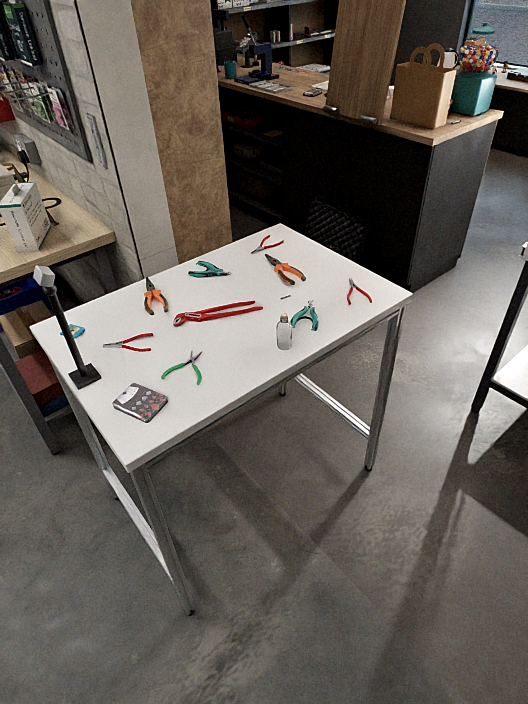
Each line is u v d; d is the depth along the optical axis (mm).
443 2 4880
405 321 2662
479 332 2567
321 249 1575
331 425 2127
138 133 1402
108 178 1484
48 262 1575
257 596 1594
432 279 2939
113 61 1263
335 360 2444
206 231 1936
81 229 1689
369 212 2714
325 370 2392
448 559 1662
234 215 3730
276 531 1763
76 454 2060
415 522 1769
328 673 1422
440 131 2270
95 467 2006
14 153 2304
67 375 1166
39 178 2065
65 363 1199
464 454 1986
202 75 1598
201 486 1918
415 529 1749
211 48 1572
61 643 1509
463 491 1858
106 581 1649
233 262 1534
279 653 1466
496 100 4350
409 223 2531
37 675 1446
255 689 1399
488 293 2831
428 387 2279
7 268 1506
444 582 1605
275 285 1426
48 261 1574
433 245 2717
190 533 1770
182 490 1907
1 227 1724
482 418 2125
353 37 2303
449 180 2476
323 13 4996
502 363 2382
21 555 1730
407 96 2319
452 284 2914
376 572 1638
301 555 1692
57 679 1436
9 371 1720
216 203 1898
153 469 1987
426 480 1900
